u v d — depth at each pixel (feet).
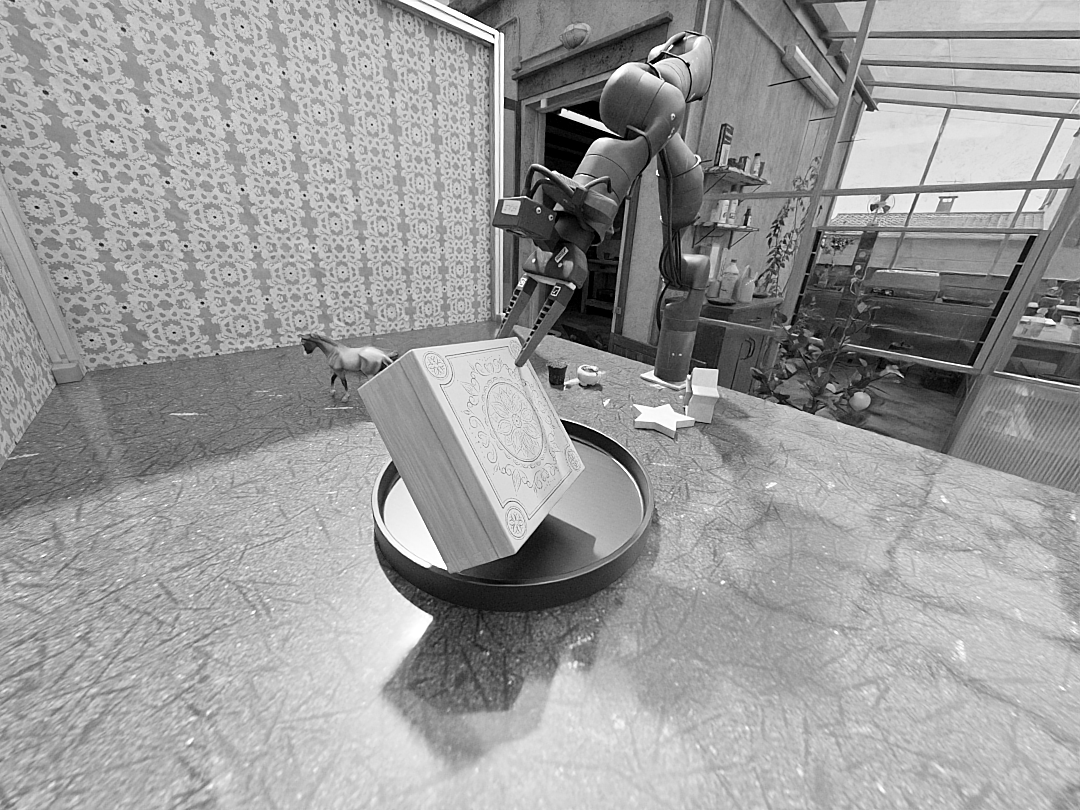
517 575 1.394
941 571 1.531
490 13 8.903
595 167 1.480
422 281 4.754
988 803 0.884
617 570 1.400
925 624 1.307
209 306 3.454
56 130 2.633
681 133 6.449
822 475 2.146
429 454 1.115
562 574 1.281
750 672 1.132
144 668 1.066
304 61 3.395
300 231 3.749
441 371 1.136
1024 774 0.937
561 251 1.525
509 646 1.171
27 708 0.968
